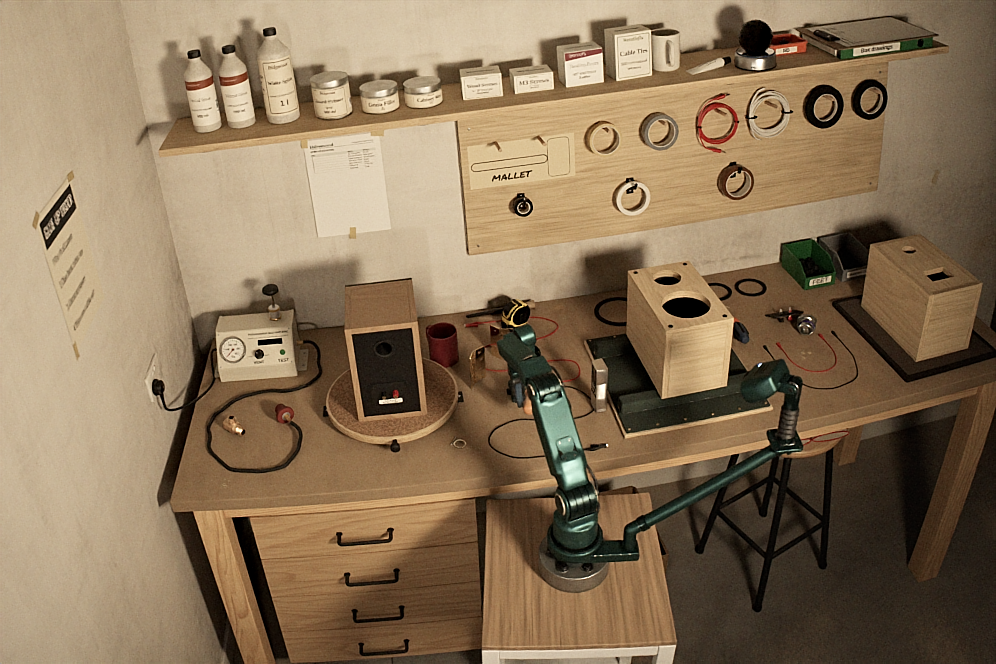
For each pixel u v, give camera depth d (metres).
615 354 1.990
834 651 1.755
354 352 1.834
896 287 1.773
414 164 2.223
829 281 2.092
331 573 1.897
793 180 2.168
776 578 2.048
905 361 1.699
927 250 1.800
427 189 2.244
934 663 1.608
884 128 2.126
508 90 2.019
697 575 2.142
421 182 2.239
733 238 2.254
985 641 1.606
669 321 1.726
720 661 1.839
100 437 1.557
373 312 1.867
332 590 1.918
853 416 1.624
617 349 1.985
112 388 1.672
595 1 2.062
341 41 2.127
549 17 2.081
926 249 1.806
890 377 1.678
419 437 1.834
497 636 1.358
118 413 1.680
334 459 1.835
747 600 2.005
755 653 1.830
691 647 1.908
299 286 2.357
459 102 1.989
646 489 2.536
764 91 2.091
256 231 2.307
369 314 1.862
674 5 2.053
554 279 2.316
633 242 2.269
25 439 1.243
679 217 2.218
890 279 1.800
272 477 1.803
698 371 1.728
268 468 1.823
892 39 1.824
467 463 1.750
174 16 2.126
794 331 1.943
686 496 1.355
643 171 2.179
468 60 2.127
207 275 2.360
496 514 1.667
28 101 1.471
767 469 2.477
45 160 1.514
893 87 2.087
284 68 1.995
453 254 2.303
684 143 2.149
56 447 1.351
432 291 2.343
